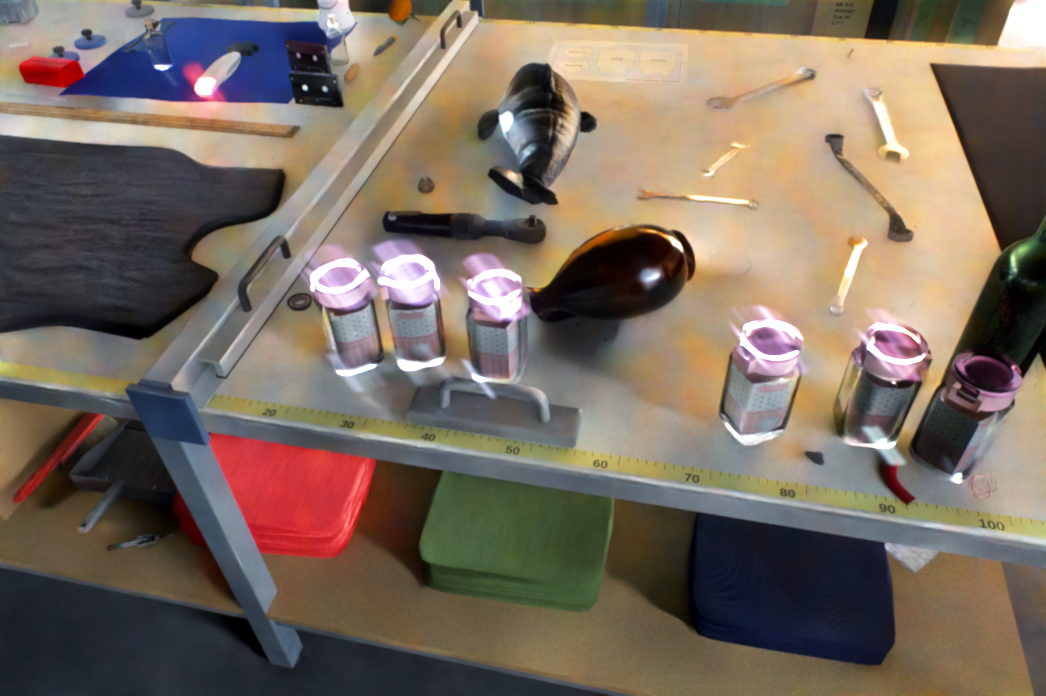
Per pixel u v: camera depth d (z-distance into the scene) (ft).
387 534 5.137
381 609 4.744
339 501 4.910
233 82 5.397
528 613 4.696
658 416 3.013
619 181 4.293
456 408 2.985
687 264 3.300
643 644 4.532
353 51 5.743
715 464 2.833
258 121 4.955
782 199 4.112
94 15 6.463
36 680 5.293
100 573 4.985
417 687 5.182
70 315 3.523
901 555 4.884
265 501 4.922
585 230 3.954
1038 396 3.031
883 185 4.184
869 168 4.316
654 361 3.238
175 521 5.263
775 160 4.410
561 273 3.234
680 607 4.696
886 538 2.685
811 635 4.312
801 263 3.700
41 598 5.748
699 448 2.890
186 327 3.283
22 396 3.303
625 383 3.149
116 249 3.896
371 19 6.210
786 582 4.543
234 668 5.314
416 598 4.791
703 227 3.943
